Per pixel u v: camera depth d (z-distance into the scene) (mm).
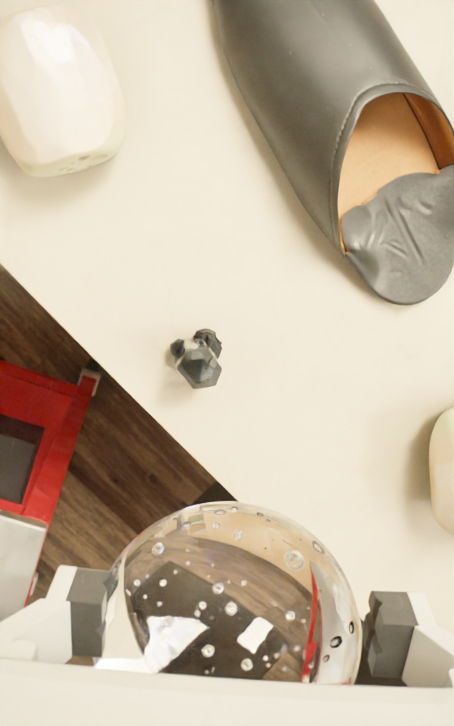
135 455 1375
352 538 459
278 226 412
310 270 419
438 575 474
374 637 177
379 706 128
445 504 414
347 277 424
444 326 439
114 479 1378
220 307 416
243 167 402
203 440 431
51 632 160
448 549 471
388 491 456
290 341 426
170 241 404
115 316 408
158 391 421
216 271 412
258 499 444
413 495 459
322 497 450
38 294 399
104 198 394
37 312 1294
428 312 435
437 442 419
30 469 1066
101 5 372
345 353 433
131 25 377
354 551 461
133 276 405
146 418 1364
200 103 391
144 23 378
